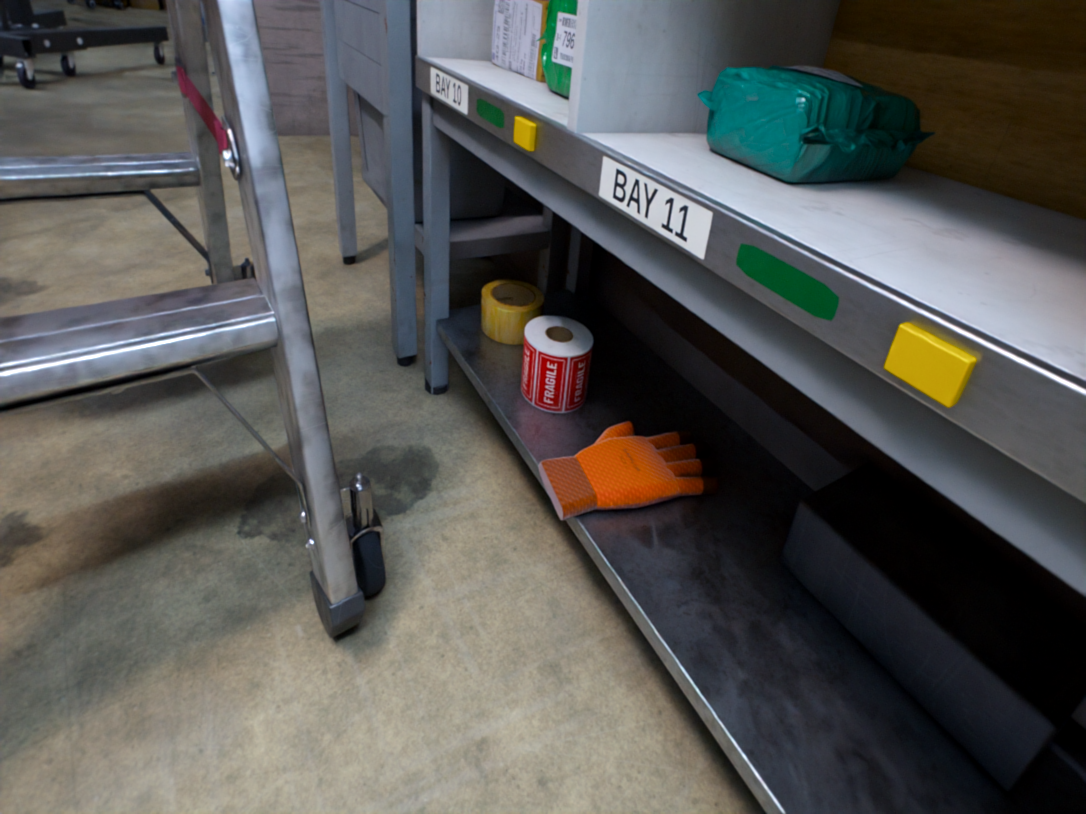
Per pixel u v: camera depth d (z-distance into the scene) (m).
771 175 0.451
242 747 0.535
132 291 1.169
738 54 0.563
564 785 0.544
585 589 0.726
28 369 0.418
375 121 1.068
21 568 0.652
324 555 0.566
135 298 0.514
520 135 0.562
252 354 1.044
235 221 1.525
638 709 0.611
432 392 1.013
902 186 0.492
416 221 1.065
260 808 0.499
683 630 0.540
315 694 0.581
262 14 2.079
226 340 0.495
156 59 3.073
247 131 0.481
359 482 0.617
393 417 0.951
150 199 0.843
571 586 0.727
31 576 0.646
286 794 0.509
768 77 0.447
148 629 0.613
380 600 0.676
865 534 0.556
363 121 1.150
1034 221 0.444
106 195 0.808
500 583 0.717
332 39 1.179
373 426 0.926
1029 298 0.299
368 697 0.585
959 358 0.252
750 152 0.458
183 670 0.584
